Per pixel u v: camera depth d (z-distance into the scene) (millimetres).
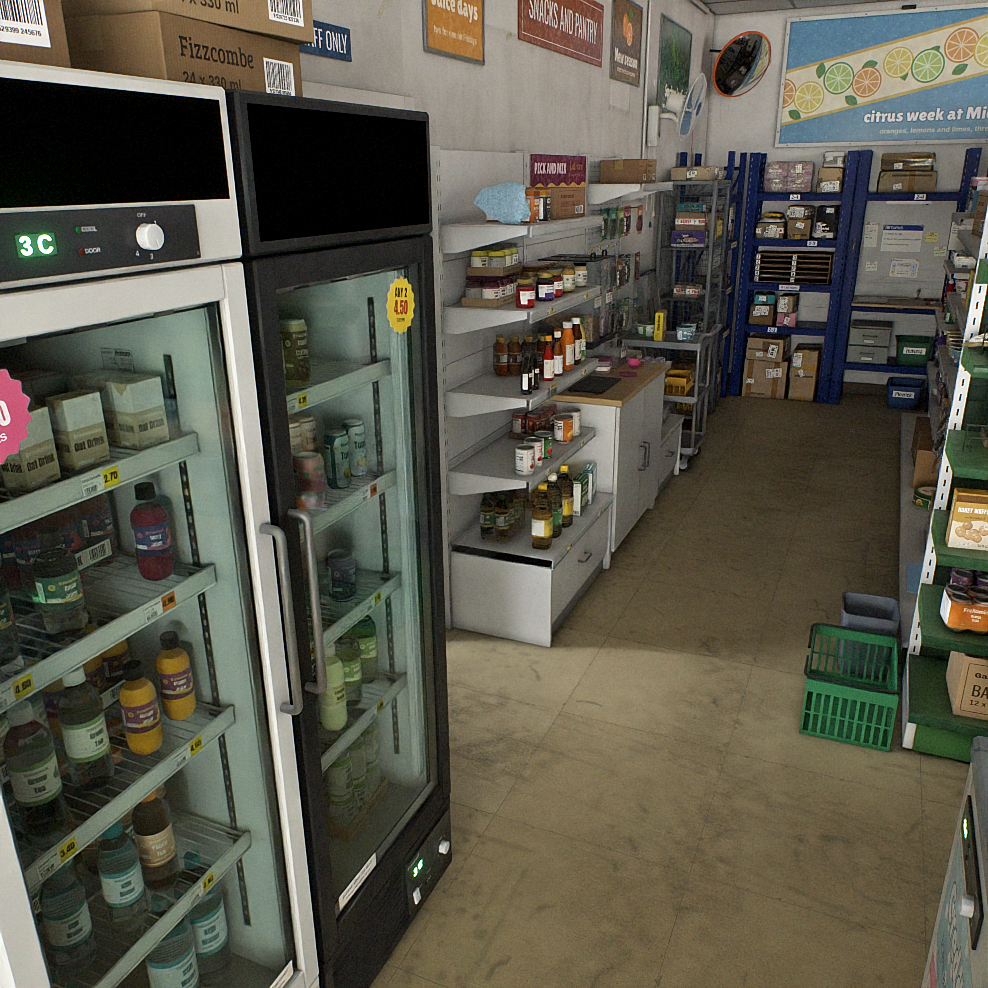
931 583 3093
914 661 3153
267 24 1576
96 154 1048
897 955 2172
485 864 2475
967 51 6553
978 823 1446
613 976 2125
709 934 2238
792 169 6920
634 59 5279
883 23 6711
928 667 3114
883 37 6740
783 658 3506
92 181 1048
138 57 1385
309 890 1736
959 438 2803
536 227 3098
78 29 1404
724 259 6658
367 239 1618
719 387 7444
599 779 2817
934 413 5040
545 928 2262
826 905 2323
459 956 2184
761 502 5167
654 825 2615
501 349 3610
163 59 1371
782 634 3688
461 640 3671
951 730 2809
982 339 2622
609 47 4850
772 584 4136
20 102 950
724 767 2867
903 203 6651
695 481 5533
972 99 6636
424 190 1782
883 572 4247
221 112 1230
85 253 1046
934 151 6854
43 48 1152
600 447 4140
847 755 2918
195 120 1186
